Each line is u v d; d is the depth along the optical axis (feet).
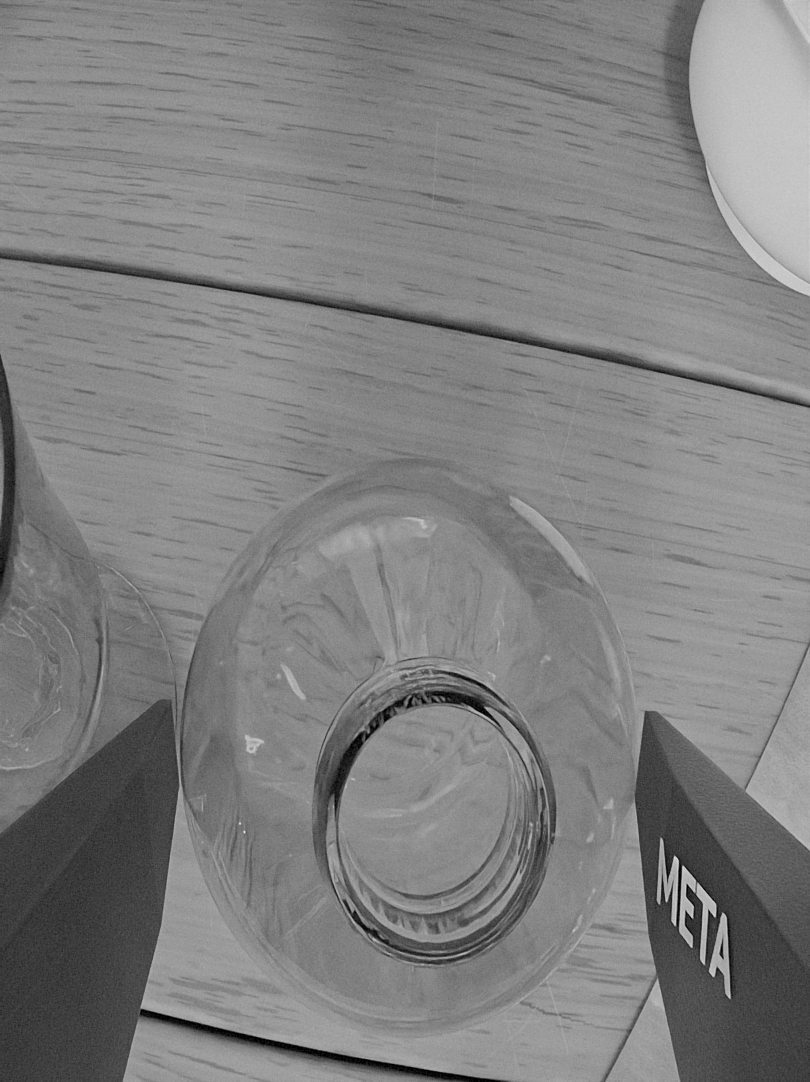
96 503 0.927
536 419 0.961
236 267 0.983
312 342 0.969
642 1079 0.821
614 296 0.993
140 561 0.917
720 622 0.927
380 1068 0.843
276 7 1.053
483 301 0.985
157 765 0.381
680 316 0.992
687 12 1.077
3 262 0.977
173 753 0.408
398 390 0.962
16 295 0.969
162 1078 0.820
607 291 0.994
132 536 0.922
